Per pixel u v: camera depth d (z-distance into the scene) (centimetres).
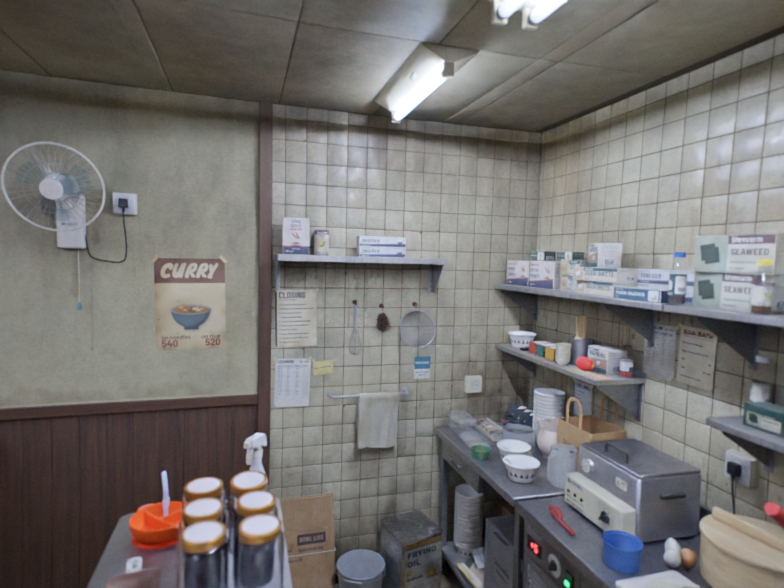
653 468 168.1
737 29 154.0
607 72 188.6
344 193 249.0
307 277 247.2
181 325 232.7
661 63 179.7
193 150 228.5
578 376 208.4
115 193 218.1
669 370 194.0
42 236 215.2
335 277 251.1
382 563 250.5
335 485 259.9
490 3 140.0
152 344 230.3
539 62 180.2
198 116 228.0
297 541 246.9
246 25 157.7
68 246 214.2
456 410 275.7
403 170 256.5
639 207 209.2
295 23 155.1
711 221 177.9
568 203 254.2
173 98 224.7
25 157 211.4
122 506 232.4
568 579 164.3
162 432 234.5
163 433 234.6
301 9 146.8
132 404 228.3
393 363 263.4
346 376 256.8
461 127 263.5
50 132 213.1
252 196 237.1
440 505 271.7
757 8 141.8
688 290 176.3
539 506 186.7
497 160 270.5
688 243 186.7
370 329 258.3
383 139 252.3
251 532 101.9
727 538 144.3
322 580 248.3
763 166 161.2
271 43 170.1
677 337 191.1
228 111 231.3
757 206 162.9
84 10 152.6
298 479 254.2
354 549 265.6
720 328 158.4
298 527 247.7
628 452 181.3
